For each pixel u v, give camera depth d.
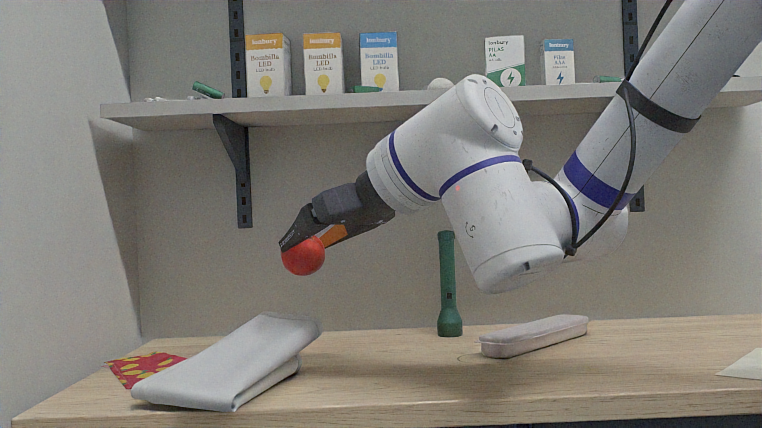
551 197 0.840
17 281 0.911
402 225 1.352
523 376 0.935
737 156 1.350
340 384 0.933
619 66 1.349
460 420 0.834
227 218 1.352
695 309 1.353
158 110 1.139
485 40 1.246
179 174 1.351
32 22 0.980
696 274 1.352
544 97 1.138
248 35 1.221
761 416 0.856
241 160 1.303
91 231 1.146
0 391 0.861
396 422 0.834
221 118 1.157
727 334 1.158
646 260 1.352
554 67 1.235
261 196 1.351
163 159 1.351
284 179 1.351
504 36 1.244
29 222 0.948
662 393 0.834
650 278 1.352
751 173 1.351
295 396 0.882
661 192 1.351
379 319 1.353
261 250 1.352
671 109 0.794
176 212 1.352
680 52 0.773
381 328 1.354
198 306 1.353
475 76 0.845
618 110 0.828
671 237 1.352
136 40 1.349
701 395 0.833
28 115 0.958
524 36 1.349
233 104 1.139
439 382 0.921
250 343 0.949
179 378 0.857
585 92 1.138
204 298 1.353
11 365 0.889
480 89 0.833
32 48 0.976
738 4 0.734
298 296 1.353
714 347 1.063
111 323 1.212
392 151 0.878
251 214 1.346
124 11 1.336
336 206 0.919
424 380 0.935
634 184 0.851
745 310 1.353
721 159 1.350
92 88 1.173
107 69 1.241
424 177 0.864
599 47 1.349
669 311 1.353
